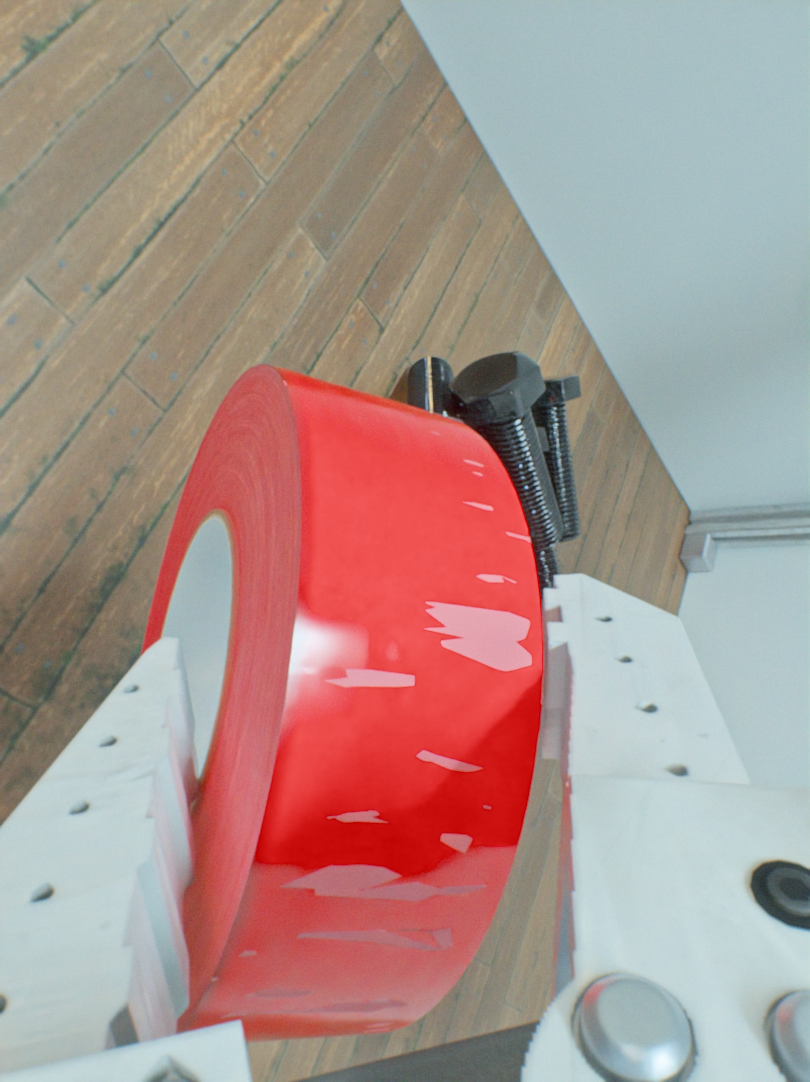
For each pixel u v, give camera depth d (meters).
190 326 0.262
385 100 0.338
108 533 0.237
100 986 0.056
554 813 0.411
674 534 0.535
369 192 0.328
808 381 0.429
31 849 0.069
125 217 0.246
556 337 0.433
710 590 0.529
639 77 0.336
